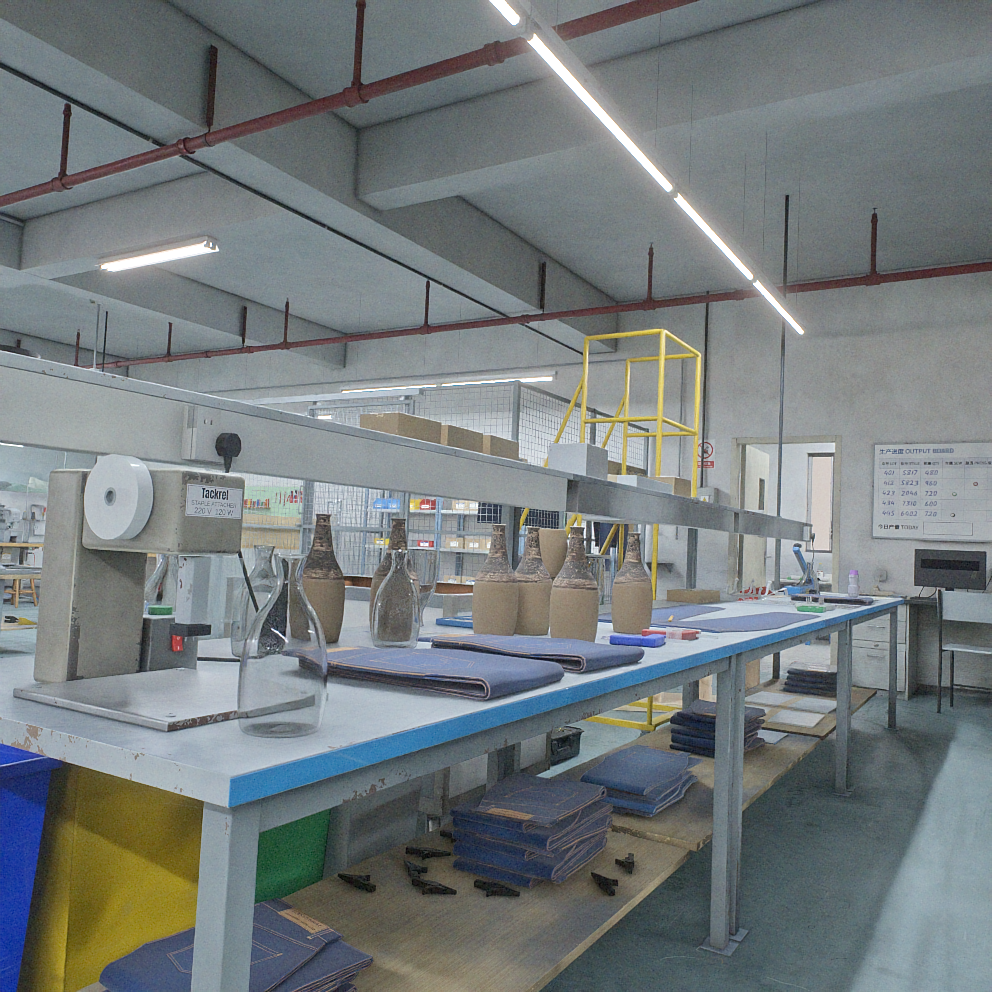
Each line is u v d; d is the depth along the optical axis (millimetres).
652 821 2556
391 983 1558
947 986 2107
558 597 1901
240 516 1156
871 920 2467
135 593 1249
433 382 8117
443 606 2785
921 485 7073
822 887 2695
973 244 6665
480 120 4766
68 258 6733
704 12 3961
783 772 3253
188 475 1084
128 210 6377
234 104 4412
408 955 1665
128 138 5514
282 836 2089
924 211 6081
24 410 1179
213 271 8237
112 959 1708
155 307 8183
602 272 7724
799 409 7637
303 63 4540
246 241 7345
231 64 4395
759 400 7827
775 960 2194
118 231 6422
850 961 2210
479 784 2923
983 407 6897
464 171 4797
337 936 1488
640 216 6393
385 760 1039
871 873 2837
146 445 1343
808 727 4086
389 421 2018
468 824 2117
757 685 5337
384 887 1983
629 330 8549
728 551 7867
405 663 1344
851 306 7475
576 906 1927
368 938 1728
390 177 5076
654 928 2344
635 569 2306
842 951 2264
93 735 915
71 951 1631
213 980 820
